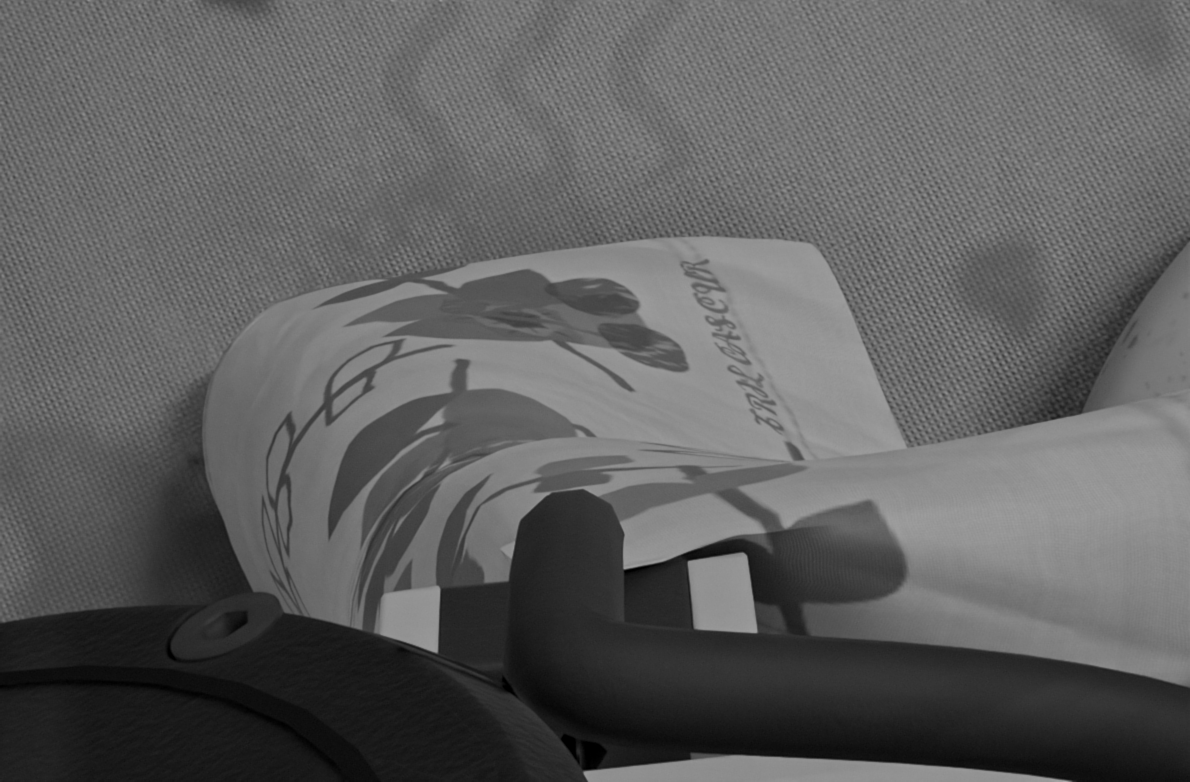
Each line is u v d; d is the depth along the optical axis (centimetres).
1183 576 29.8
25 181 54.4
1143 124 52.7
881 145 53.0
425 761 9.8
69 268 54.0
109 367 53.6
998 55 53.1
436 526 34.6
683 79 53.6
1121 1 53.1
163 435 53.2
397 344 45.7
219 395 50.5
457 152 53.7
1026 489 29.6
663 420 44.7
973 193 52.7
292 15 54.6
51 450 53.4
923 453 30.6
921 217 52.7
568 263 49.9
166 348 53.6
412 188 53.7
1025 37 53.2
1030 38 53.2
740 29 53.7
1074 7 53.2
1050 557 29.4
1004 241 52.5
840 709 12.0
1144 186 52.4
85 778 10.4
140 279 53.9
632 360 46.7
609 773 23.6
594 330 47.3
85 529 53.0
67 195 54.3
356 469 42.0
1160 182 52.4
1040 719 12.2
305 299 50.6
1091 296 52.1
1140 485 29.8
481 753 9.7
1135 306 52.0
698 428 45.2
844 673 12.1
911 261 52.6
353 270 53.5
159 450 53.2
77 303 53.9
